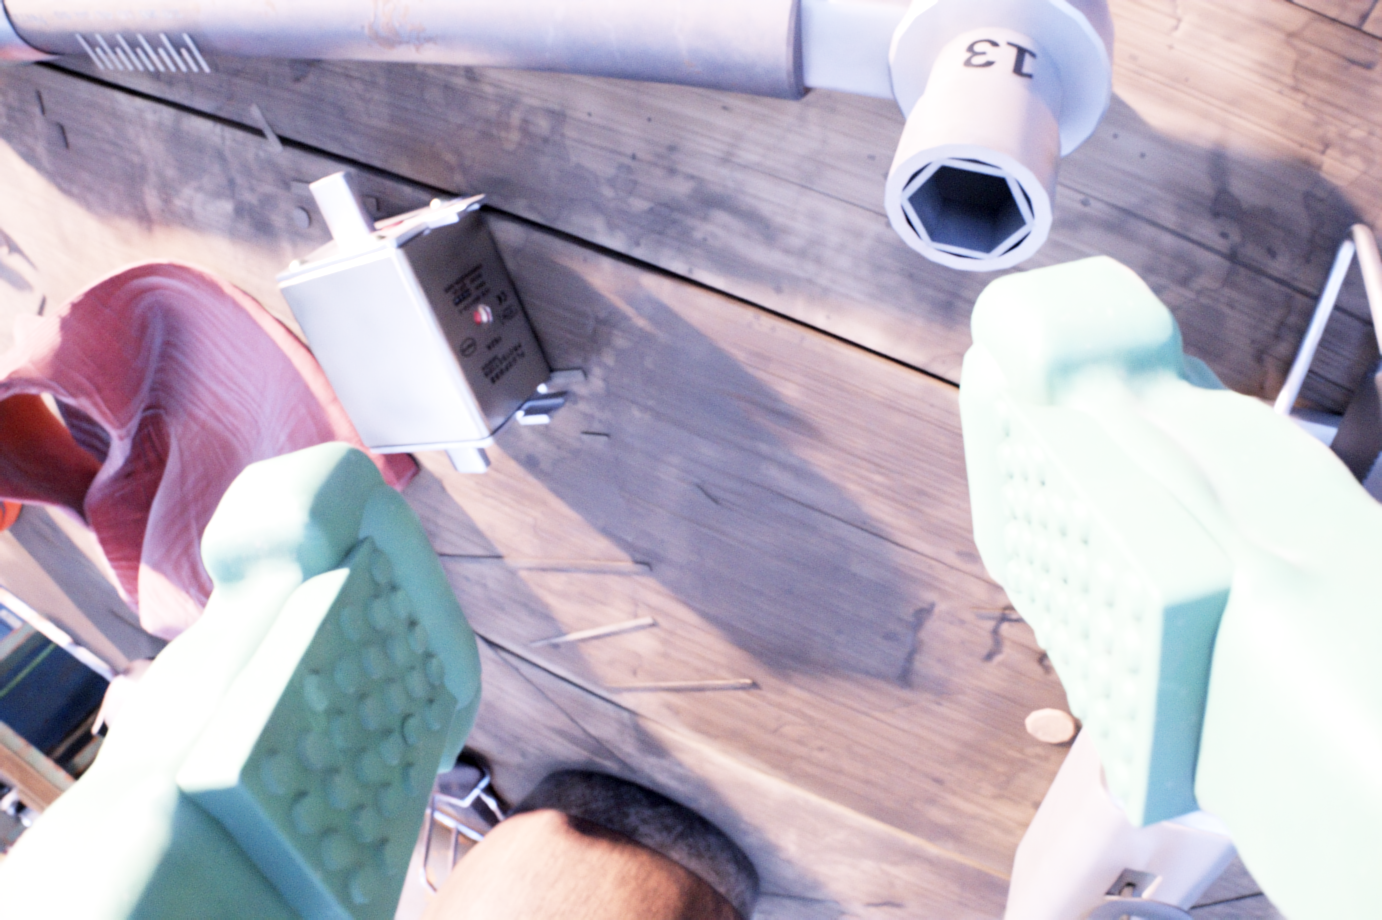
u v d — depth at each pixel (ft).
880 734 0.785
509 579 0.872
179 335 0.845
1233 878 0.717
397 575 0.249
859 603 0.690
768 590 0.724
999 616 0.635
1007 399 0.218
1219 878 0.724
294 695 0.184
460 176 0.591
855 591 0.684
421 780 0.228
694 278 0.569
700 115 0.495
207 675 0.199
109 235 0.816
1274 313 0.422
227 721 0.173
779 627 0.748
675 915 0.898
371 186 0.631
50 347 0.710
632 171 0.536
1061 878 0.600
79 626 1.832
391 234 0.550
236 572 0.227
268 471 0.241
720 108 0.488
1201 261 0.425
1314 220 0.385
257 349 0.804
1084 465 0.180
